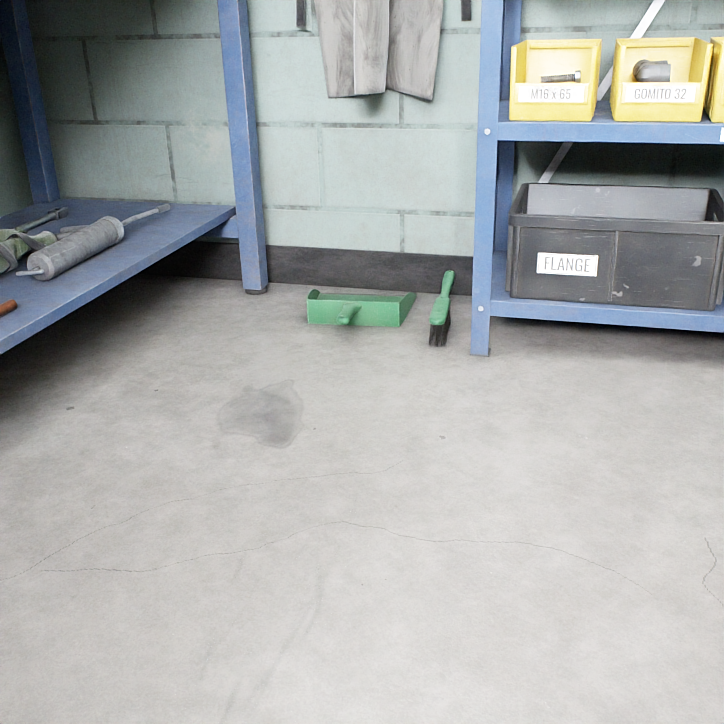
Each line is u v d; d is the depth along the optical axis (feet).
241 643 2.997
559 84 4.597
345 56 5.932
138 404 4.825
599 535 3.539
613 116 4.671
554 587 3.235
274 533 3.614
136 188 6.869
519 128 4.701
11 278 4.881
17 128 6.763
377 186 6.290
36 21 6.502
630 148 5.682
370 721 2.657
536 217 4.917
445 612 3.120
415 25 5.646
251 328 5.910
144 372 5.247
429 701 2.726
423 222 6.307
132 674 2.871
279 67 6.121
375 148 6.173
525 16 5.523
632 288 4.967
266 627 3.070
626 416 4.529
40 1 6.424
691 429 4.375
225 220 6.331
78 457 4.273
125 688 2.813
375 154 6.192
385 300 6.364
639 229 4.782
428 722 2.647
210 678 2.845
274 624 3.084
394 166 6.190
